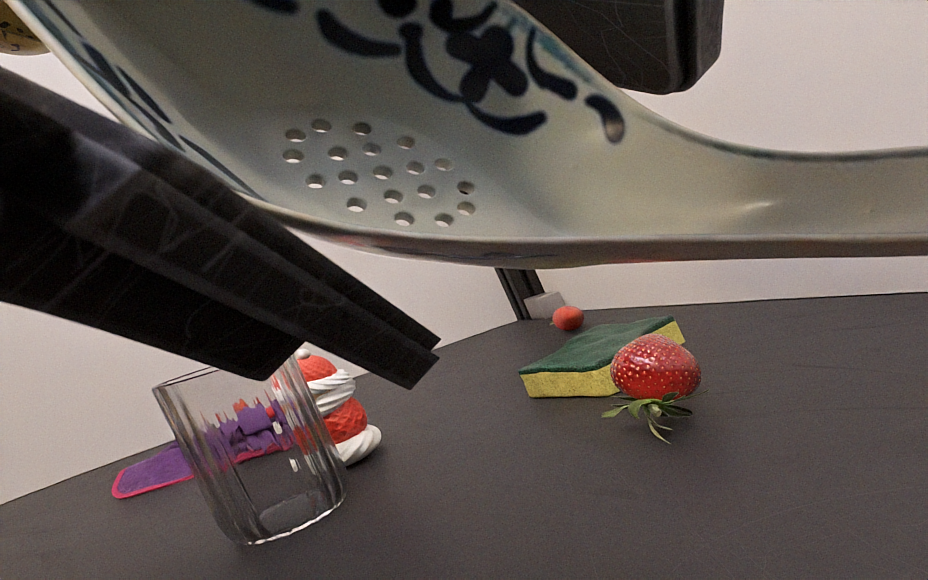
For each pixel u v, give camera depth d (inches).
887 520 6.51
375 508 10.71
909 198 2.08
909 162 2.11
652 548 6.95
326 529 10.42
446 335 30.66
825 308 15.74
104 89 1.99
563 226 3.08
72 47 2.09
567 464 10.14
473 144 3.18
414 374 2.25
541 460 10.67
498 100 3.01
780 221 2.32
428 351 2.24
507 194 3.17
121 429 24.92
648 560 6.75
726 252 2.26
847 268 16.08
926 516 6.50
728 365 13.13
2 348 23.92
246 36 2.86
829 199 2.24
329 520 10.80
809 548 6.30
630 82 2.83
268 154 2.91
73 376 24.54
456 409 16.25
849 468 7.57
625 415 11.77
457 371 22.02
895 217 2.05
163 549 12.14
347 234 2.05
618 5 2.42
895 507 6.68
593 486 9.00
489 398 16.40
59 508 19.30
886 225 2.03
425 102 3.16
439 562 8.07
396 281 30.00
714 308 19.96
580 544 7.48
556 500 8.89
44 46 5.61
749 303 19.14
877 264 15.37
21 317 24.20
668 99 18.93
